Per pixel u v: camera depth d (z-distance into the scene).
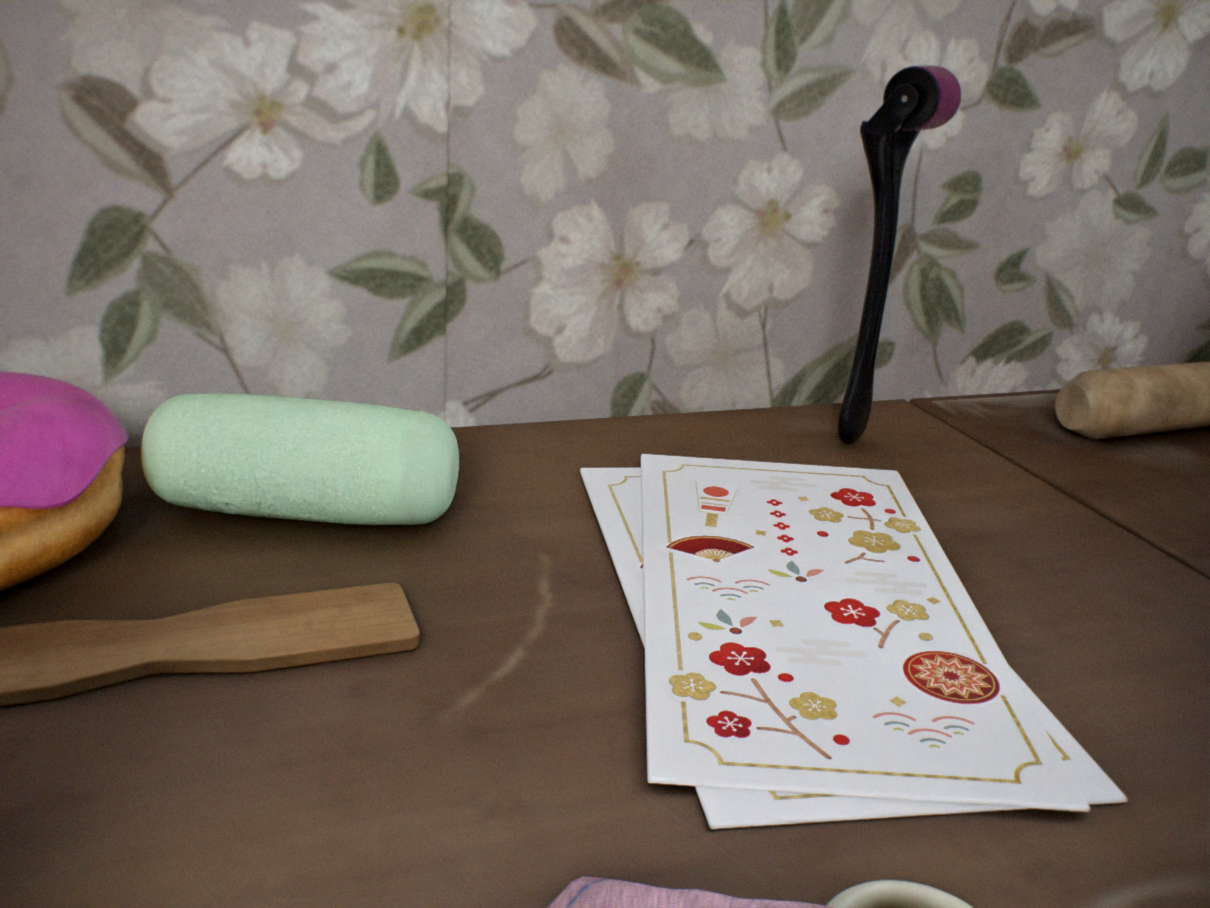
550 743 0.239
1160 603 0.315
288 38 0.374
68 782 0.218
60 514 0.279
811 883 0.205
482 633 0.278
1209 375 0.446
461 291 0.427
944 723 0.250
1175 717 0.263
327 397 0.425
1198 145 0.519
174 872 0.198
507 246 0.427
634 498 0.355
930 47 0.454
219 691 0.248
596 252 0.440
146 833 0.206
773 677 0.263
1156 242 0.532
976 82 0.467
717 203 0.449
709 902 0.180
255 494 0.313
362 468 0.309
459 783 0.225
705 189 0.445
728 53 0.427
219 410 0.315
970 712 0.254
